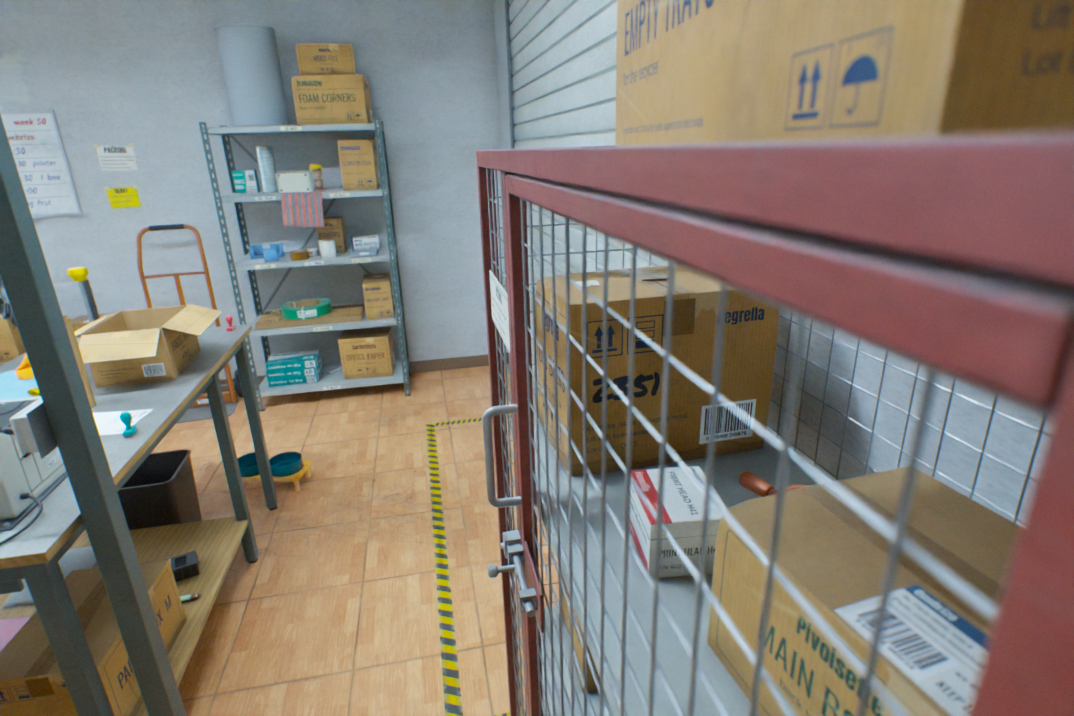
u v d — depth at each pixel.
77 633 1.167
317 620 2.015
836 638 0.190
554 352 0.553
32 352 1.033
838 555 0.464
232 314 3.874
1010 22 0.192
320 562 2.302
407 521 2.539
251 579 2.222
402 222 3.894
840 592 0.426
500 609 2.036
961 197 0.118
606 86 1.598
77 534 1.206
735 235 0.202
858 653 0.388
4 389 1.810
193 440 3.338
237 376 3.820
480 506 2.627
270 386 3.716
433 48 3.600
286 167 3.655
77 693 1.188
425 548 2.362
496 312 0.931
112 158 3.461
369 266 3.944
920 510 0.516
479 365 4.315
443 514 2.577
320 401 3.806
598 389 0.846
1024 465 0.611
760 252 0.188
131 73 3.347
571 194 0.405
